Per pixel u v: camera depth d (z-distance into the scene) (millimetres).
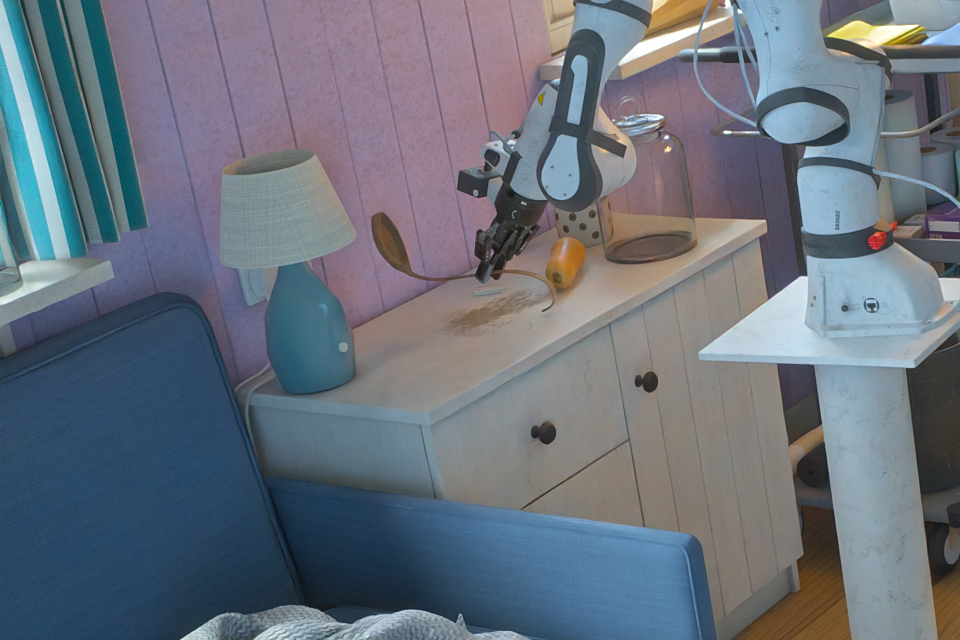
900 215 4308
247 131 3369
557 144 3214
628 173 3315
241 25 3339
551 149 3219
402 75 3631
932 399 3940
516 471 3343
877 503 3289
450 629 2713
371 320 3611
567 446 3438
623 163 3291
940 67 3931
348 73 3530
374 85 3580
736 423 3813
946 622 3860
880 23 4375
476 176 3410
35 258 2929
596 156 3226
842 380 3223
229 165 3254
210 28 3290
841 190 3121
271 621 2914
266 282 3381
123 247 3199
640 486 3604
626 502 3578
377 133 3597
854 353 3093
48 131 2847
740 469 3838
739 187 4450
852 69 3087
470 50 3758
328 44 3489
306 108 3463
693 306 3674
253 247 3184
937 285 3184
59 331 3123
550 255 3806
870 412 3234
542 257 3802
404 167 3657
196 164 3294
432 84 3690
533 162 3328
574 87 3185
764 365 3866
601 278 3631
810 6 3059
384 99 3602
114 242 2952
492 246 3436
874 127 3139
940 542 3987
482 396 3262
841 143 3147
